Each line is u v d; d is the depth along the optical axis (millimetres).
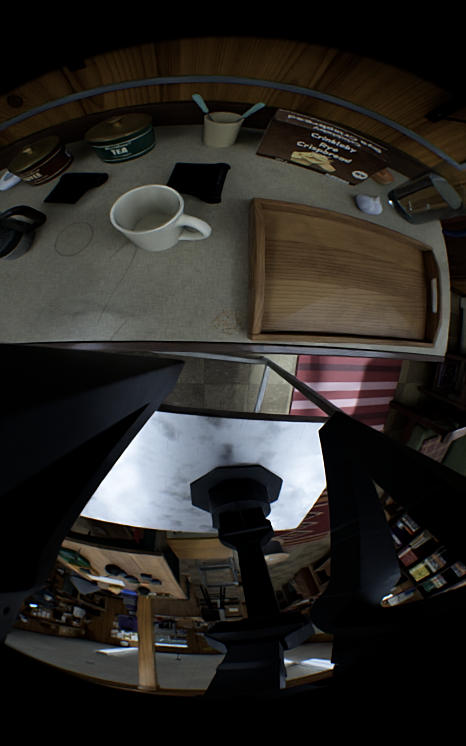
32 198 215
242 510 426
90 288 297
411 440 1206
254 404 1373
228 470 473
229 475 478
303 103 109
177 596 1085
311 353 364
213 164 233
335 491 51
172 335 333
